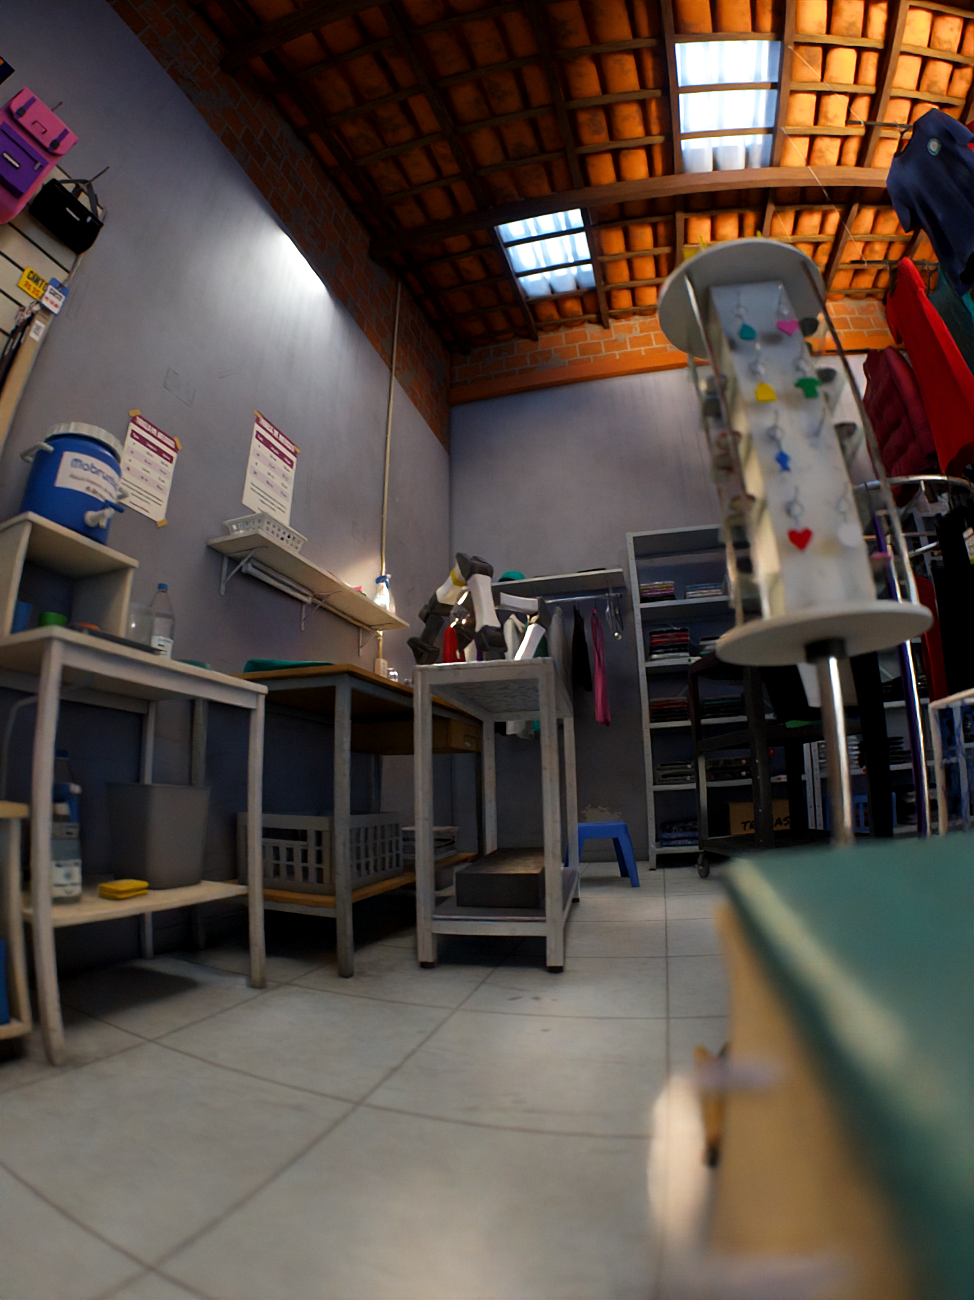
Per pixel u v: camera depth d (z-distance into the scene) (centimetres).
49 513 104.0
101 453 113.8
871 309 369.2
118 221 133.0
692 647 361.5
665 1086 74.4
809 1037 13.6
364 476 299.0
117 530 143.7
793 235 323.4
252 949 123.5
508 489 423.4
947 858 25.5
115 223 132.0
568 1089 76.7
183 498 170.2
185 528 171.0
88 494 110.6
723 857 324.4
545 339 445.3
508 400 441.3
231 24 152.4
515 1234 43.1
